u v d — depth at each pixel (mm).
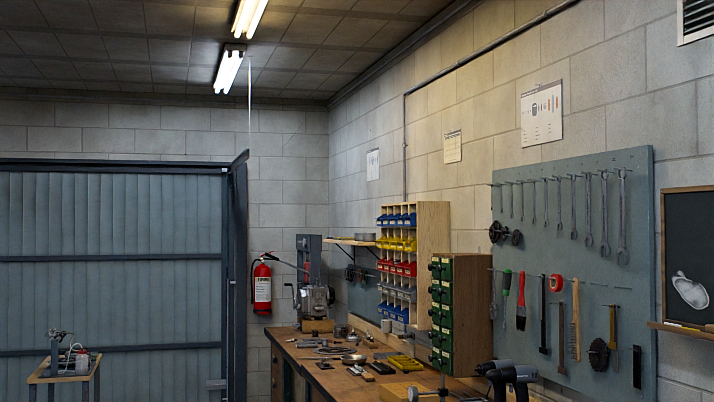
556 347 2461
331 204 6043
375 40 4169
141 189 5816
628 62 2130
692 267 1844
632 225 2060
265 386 5967
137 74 5094
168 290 5846
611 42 2213
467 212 3278
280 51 4428
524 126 2744
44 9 3550
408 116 4098
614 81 2197
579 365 2323
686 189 1861
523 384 2468
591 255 2260
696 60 1855
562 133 2487
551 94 2550
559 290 2381
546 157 2592
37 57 4568
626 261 2023
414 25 3856
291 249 6057
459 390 3127
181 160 5849
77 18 3707
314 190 6123
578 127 2390
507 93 2895
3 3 3452
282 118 6071
